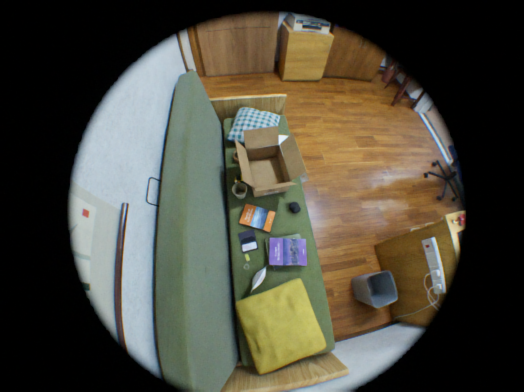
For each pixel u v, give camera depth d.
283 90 2.181
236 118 1.296
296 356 0.783
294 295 0.884
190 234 0.680
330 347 0.881
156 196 0.761
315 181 1.720
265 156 1.259
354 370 0.767
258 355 0.786
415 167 1.870
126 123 0.559
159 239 0.640
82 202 0.354
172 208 0.674
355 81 2.380
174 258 0.607
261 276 0.842
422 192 1.755
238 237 1.071
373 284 1.385
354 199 1.674
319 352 0.874
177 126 0.824
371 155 1.880
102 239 0.416
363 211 1.635
